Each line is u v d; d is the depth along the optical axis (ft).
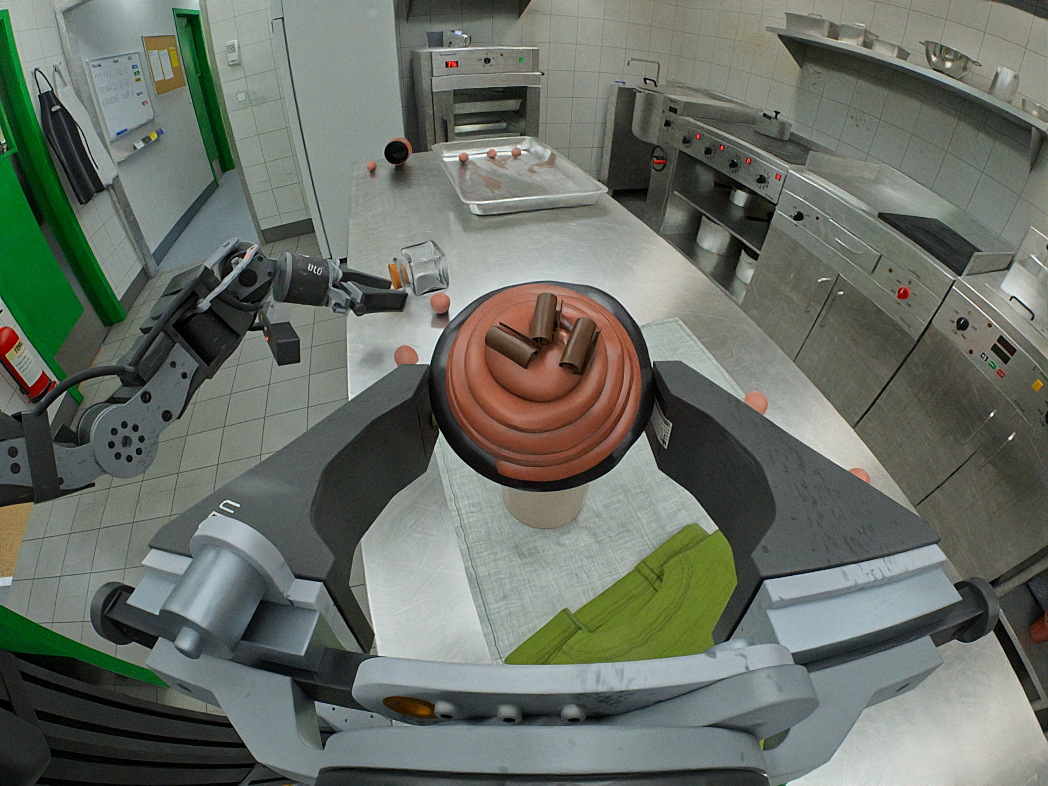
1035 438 2.234
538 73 6.480
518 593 1.092
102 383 5.555
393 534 1.203
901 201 4.424
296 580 0.190
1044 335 2.288
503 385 0.325
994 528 2.681
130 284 7.197
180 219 9.768
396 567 1.131
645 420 0.383
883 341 3.937
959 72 2.775
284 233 8.841
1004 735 0.560
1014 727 0.561
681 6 7.456
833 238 4.220
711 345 1.847
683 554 1.099
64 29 3.423
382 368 1.692
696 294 2.138
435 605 1.062
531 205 2.750
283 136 7.313
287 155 7.636
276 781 1.048
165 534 0.203
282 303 1.390
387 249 2.400
